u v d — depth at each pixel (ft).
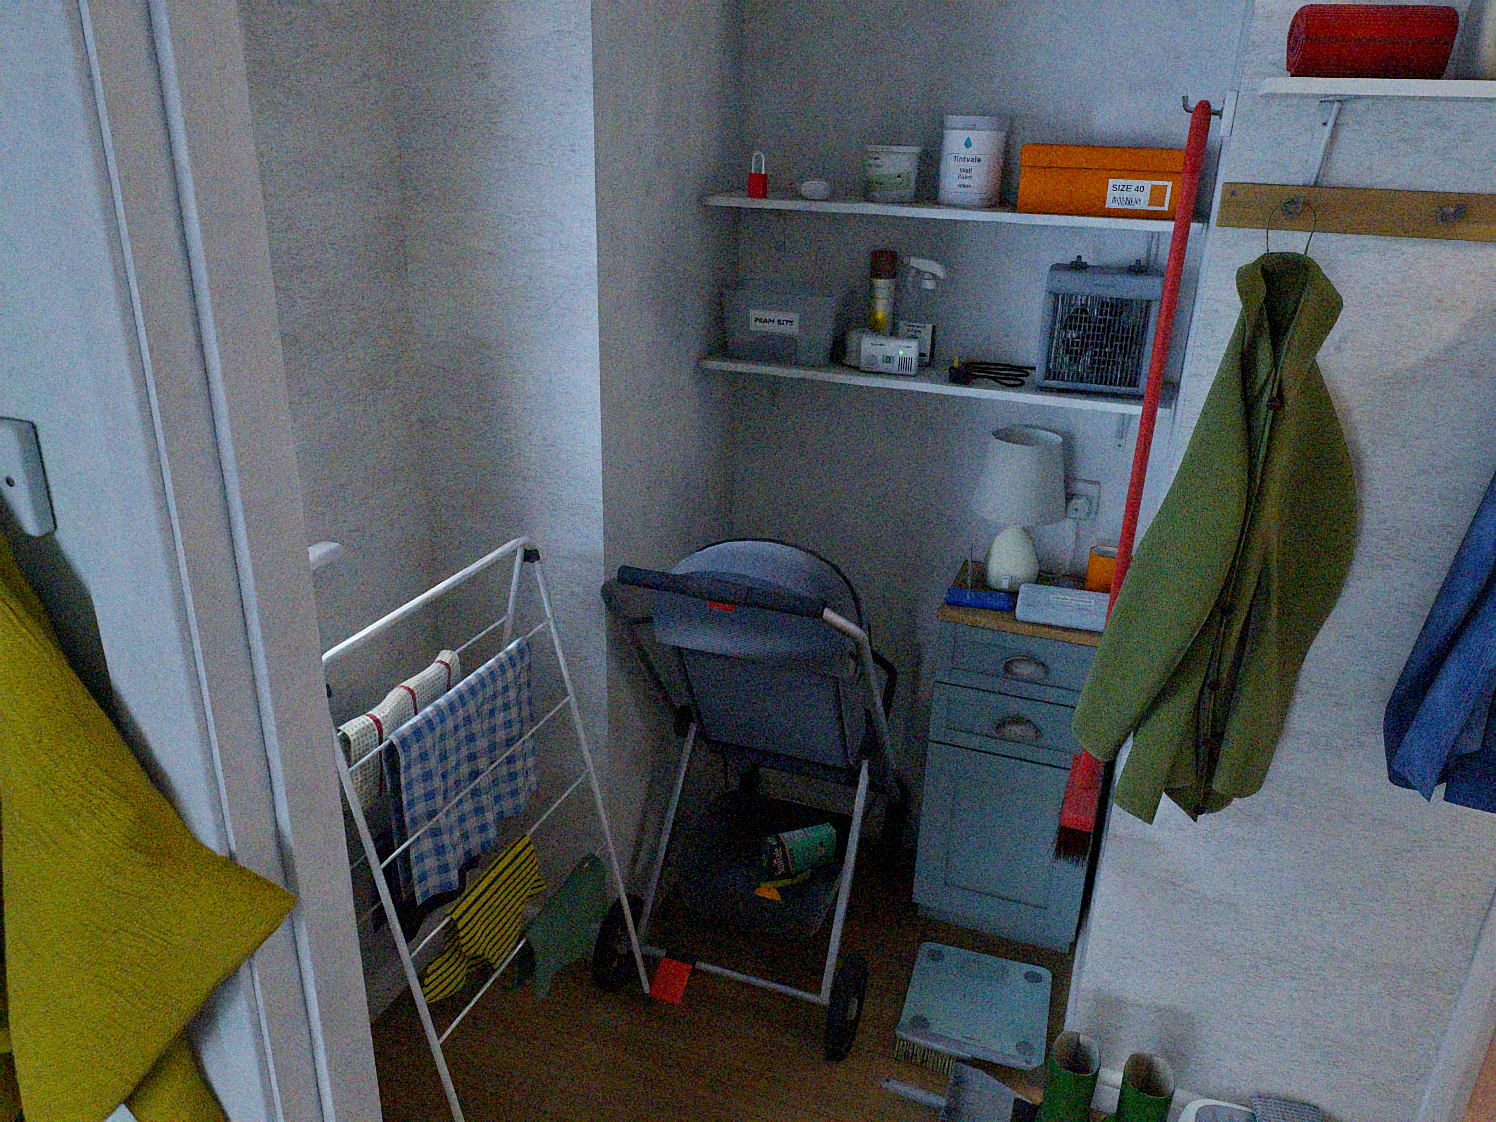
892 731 9.553
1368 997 6.417
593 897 7.465
